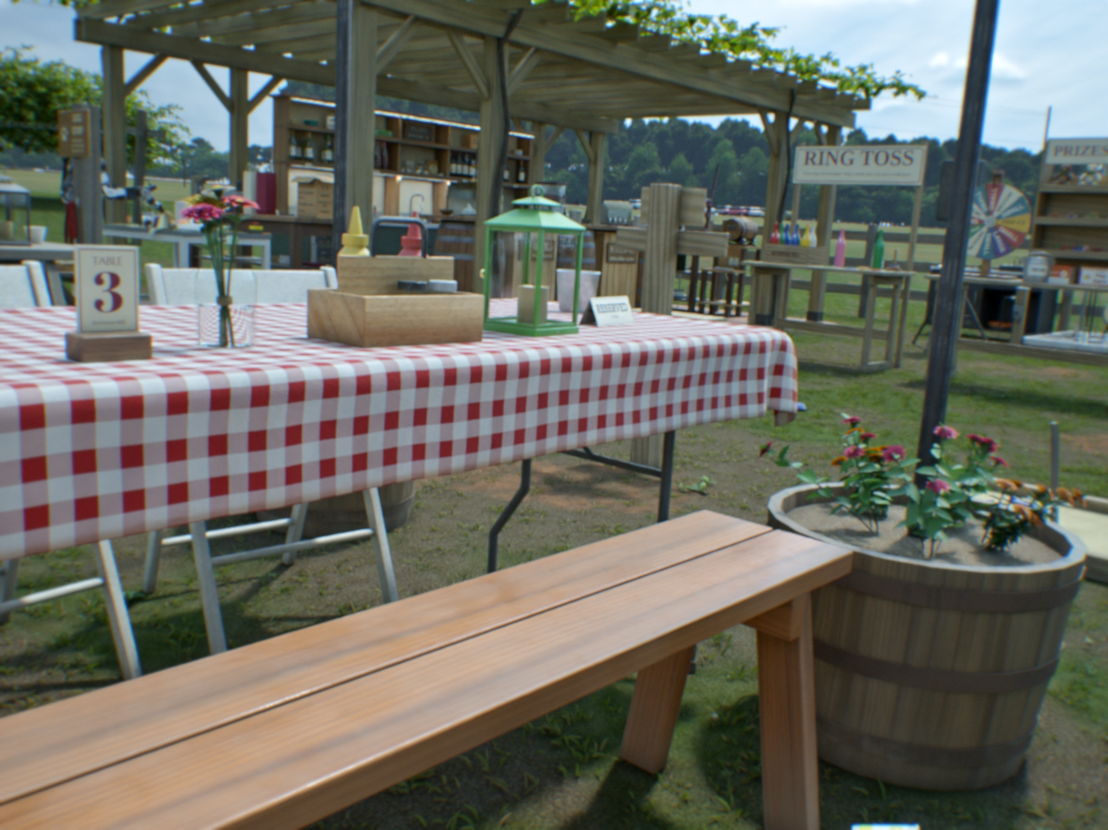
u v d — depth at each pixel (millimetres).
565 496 3514
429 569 2695
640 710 1741
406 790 1632
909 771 1737
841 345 9337
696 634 1271
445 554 2824
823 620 1756
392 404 1300
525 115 12668
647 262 3868
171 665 2041
